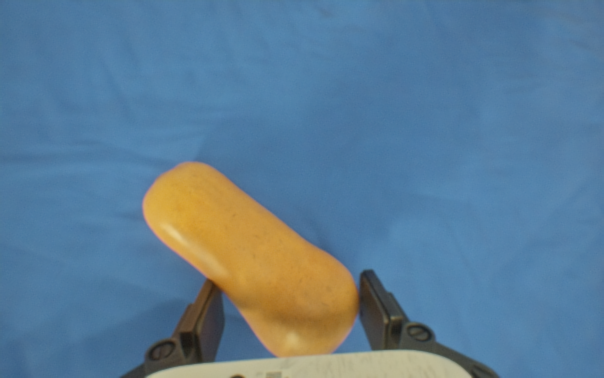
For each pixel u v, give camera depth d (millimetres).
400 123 207
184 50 195
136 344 158
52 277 159
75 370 152
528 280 198
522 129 221
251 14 207
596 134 230
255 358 165
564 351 192
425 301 185
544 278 200
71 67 182
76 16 189
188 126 185
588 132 230
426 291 187
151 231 170
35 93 176
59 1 189
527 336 190
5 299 154
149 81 187
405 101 211
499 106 222
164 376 71
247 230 132
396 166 200
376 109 207
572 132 227
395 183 198
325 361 74
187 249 132
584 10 255
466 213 201
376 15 222
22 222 162
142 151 178
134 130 180
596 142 229
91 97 180
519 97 227
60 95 178
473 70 225
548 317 195
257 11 208
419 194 199
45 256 160
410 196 198
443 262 192
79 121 176
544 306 196
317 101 201
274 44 205
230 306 169
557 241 207
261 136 191
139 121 182
